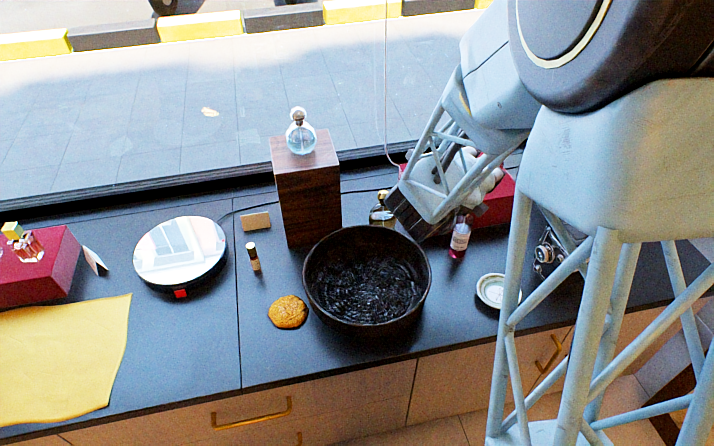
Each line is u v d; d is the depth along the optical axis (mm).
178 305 996
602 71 162
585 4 163
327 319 904
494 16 275
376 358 897
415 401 1136
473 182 507
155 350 921
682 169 170
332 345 919
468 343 925
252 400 937
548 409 1366
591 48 166
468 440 1310
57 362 906
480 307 975
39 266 978
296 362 895
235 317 971
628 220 178
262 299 1002
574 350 209
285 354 908
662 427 1289
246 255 1092
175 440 1001
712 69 159
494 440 324
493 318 955
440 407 1206
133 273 1061
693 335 236
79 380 879
